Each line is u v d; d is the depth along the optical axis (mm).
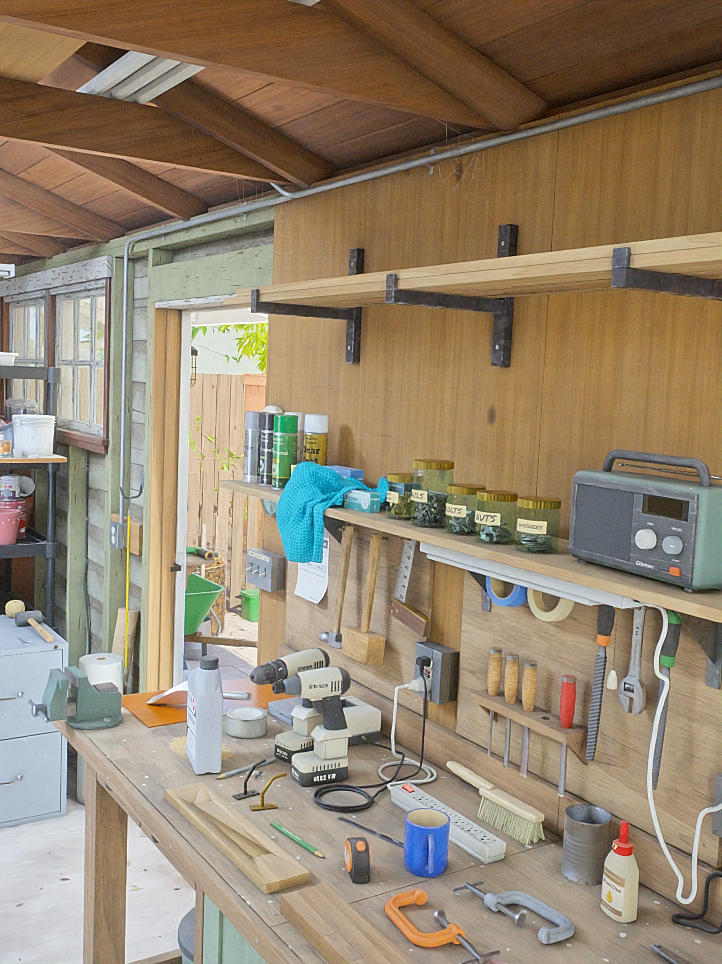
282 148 2773
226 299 2626
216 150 2713
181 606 4041
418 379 2415
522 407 2104
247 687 2843
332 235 2739
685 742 1749
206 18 1748
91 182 3815
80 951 3060
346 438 2698
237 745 2406
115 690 2526
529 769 2091
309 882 1770
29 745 3870
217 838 1882
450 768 2156
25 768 3871
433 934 1581
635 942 1623
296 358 2922
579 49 1901
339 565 2616
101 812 2587
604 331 1906
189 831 1947
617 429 1883
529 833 1949
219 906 1743
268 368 3073
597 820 1867
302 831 1967
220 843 1869
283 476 2577
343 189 2686
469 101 2049
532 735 2081
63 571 5285
